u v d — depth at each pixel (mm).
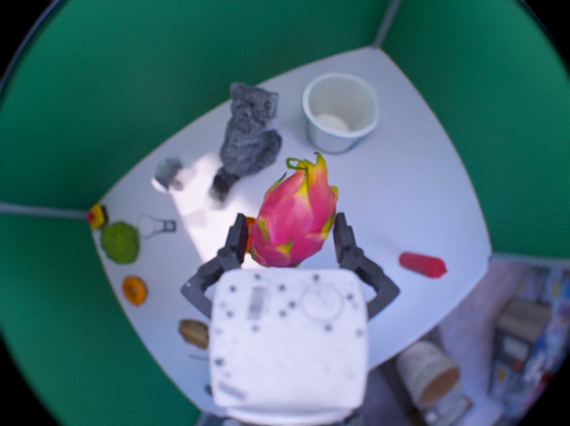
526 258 333
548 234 226
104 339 381
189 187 571
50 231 347
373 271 151
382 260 544
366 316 127
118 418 195
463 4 164
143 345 531
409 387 719
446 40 314
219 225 562
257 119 404
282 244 183
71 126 256
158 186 507
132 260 516
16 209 192
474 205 544
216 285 551
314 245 187
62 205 410
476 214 542
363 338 103
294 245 182
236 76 499
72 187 402
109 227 450
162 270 557
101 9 99
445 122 536
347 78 400
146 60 279
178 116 517
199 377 529
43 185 279
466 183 550
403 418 1211
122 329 486
